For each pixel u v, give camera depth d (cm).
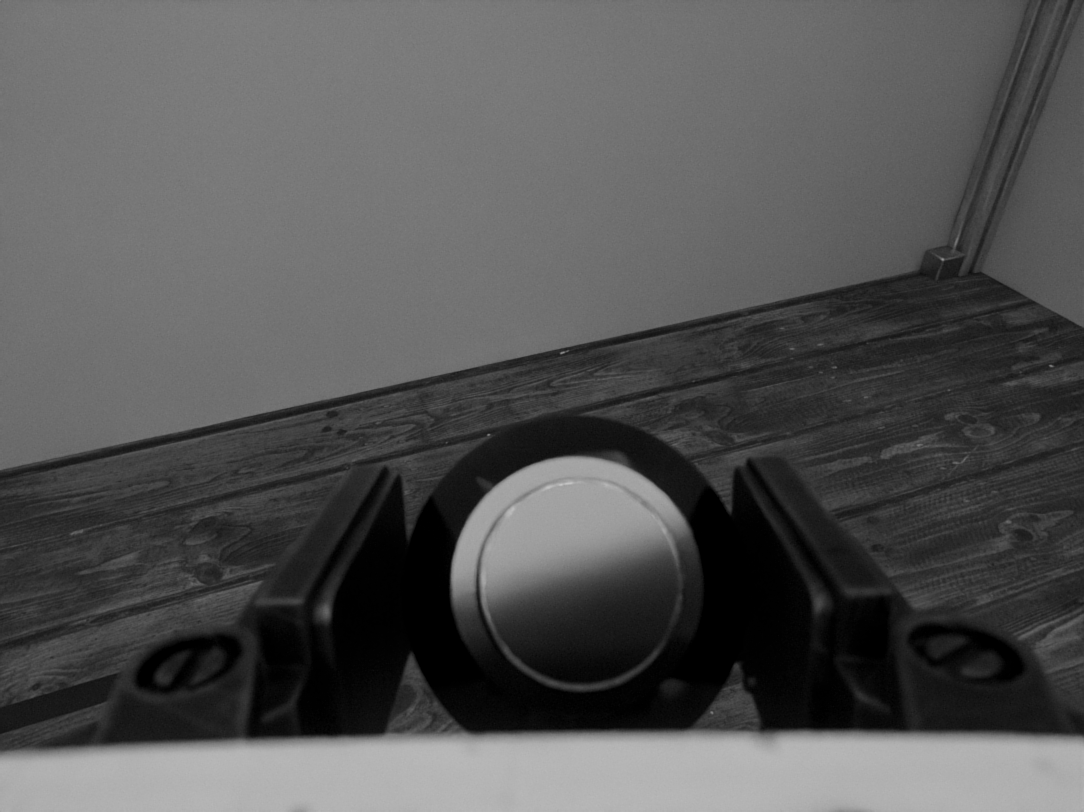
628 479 10.3
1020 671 6.7
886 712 6.9
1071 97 68.4
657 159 64.0
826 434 60.8
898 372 67.4
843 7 61.6
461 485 10.6
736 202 69.3
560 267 67.0
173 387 61.5
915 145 72.4
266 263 58.0
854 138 69.5
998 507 53.8
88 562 52.5
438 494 10.7
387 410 65.5
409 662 45.2
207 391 62.7
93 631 47.9
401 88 53.9
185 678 7.0
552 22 54.7
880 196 74.6
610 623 8.9
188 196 53.4
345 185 56.6
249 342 61.4
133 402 61.1
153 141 50.7
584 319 71.3
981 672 6.6
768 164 68.0
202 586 50.4
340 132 54.3
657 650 8.9
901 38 65.1
